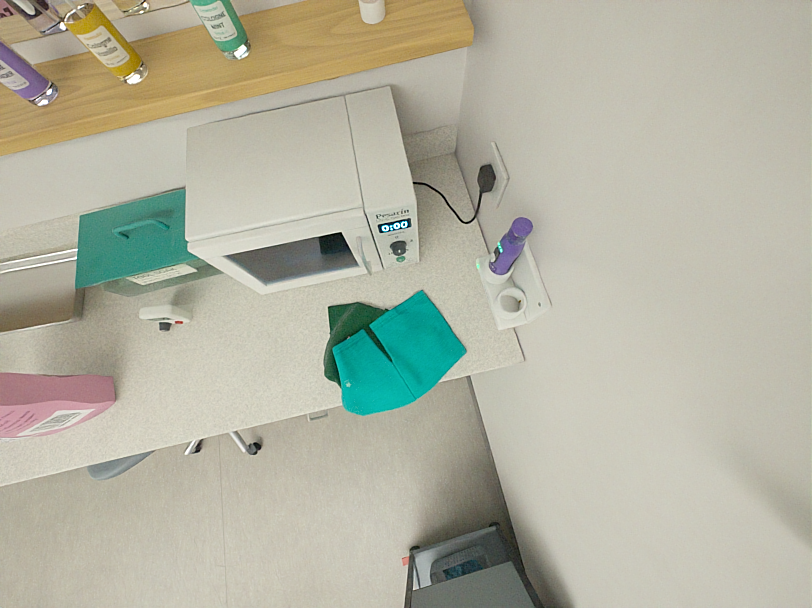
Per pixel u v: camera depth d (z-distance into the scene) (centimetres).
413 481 137.7
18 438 55.0
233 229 46.6
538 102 37.1
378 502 136.3
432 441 141.8
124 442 62.0
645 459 33.0
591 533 50.8
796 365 17.9
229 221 46.9
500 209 57.0
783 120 16.0
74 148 56.0
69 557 138.1
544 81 35.0
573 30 28.9
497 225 60.4
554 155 36.4
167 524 139.2
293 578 130.6
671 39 20.5
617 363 33.9
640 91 23.6
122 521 140.7
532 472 76.5
